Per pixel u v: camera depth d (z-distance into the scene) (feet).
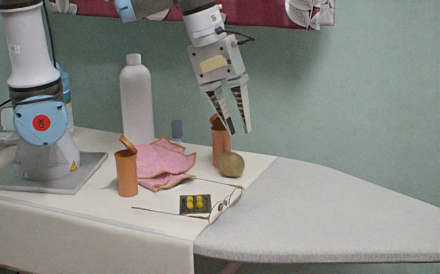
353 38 4.494
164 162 4.548
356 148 4.741
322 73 4.671
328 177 4.342
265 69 4.849
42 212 4.104
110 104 5.553
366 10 4.395
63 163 4.409
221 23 3.952
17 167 4.407
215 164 4.530
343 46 4.543
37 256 4.251
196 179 4.386
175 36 5.081
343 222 3.794
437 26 4.230
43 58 3.844
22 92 3.824
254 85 4.928
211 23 3.903
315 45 4.627
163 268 3.823
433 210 3.877
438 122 4.427
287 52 4.733
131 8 3.797
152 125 4.820
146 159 4.521
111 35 5.328
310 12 4.187
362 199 4.041
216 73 4.031
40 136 3.884
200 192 4.208
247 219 3.871
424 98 4.416
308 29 4.232
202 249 3.662
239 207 4.010
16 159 4.477
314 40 4.618
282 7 4.246
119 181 4.157
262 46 4.800
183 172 4.473
